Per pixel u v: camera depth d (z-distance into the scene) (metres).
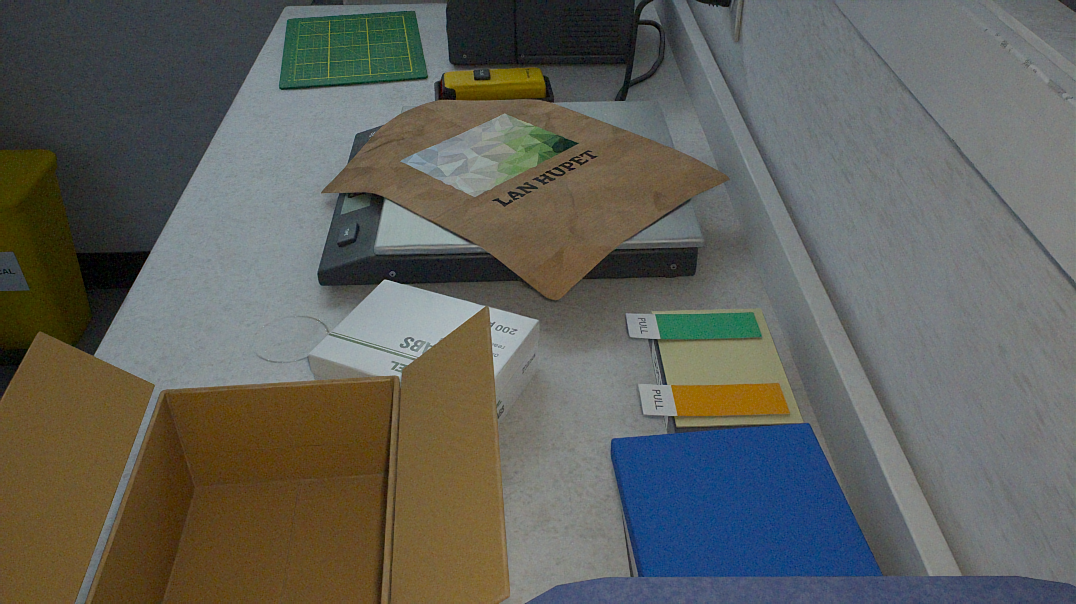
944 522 0.521
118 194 2.184
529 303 0.769
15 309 2.017
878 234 0.605
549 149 0.883
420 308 0.688
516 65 1.174
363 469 0.607
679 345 0.673
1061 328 0.404
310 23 1.293
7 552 0.428
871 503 0.554
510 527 0.580
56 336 2.081
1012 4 0.450
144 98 2.049
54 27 1.953
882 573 0.540
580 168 0.852
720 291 0.780
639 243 0.758
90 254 2.270
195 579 0.546
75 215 2.213
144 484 0.516
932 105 0.495
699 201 0.899
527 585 0.546
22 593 0.420
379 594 0.536
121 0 1.924
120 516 0.480
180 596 0.536
